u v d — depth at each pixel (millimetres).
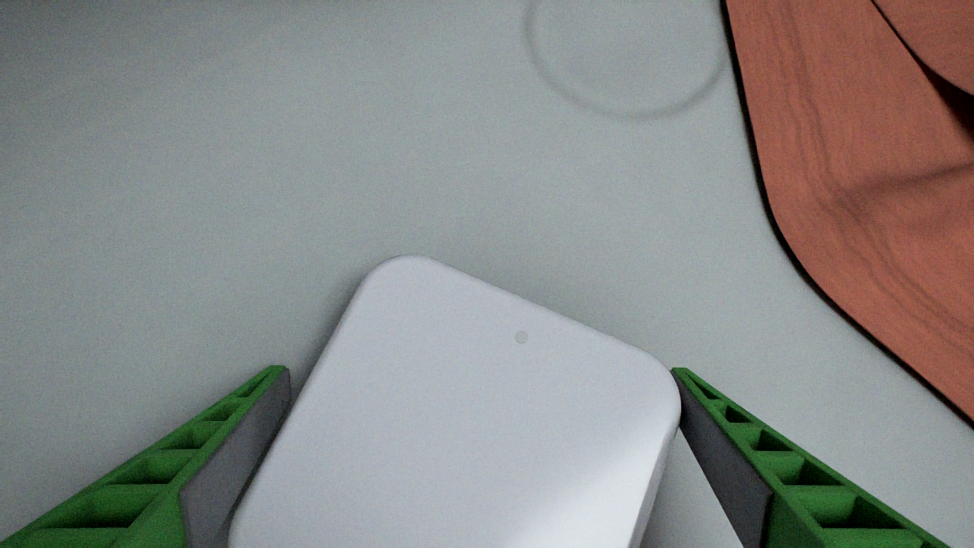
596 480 133
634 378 141
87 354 169
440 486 132
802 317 181
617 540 130
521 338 143
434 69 204
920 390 176
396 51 205
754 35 209
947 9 212
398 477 132
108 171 187
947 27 210
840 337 180
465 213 188
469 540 128
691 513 163
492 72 204
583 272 183
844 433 171
